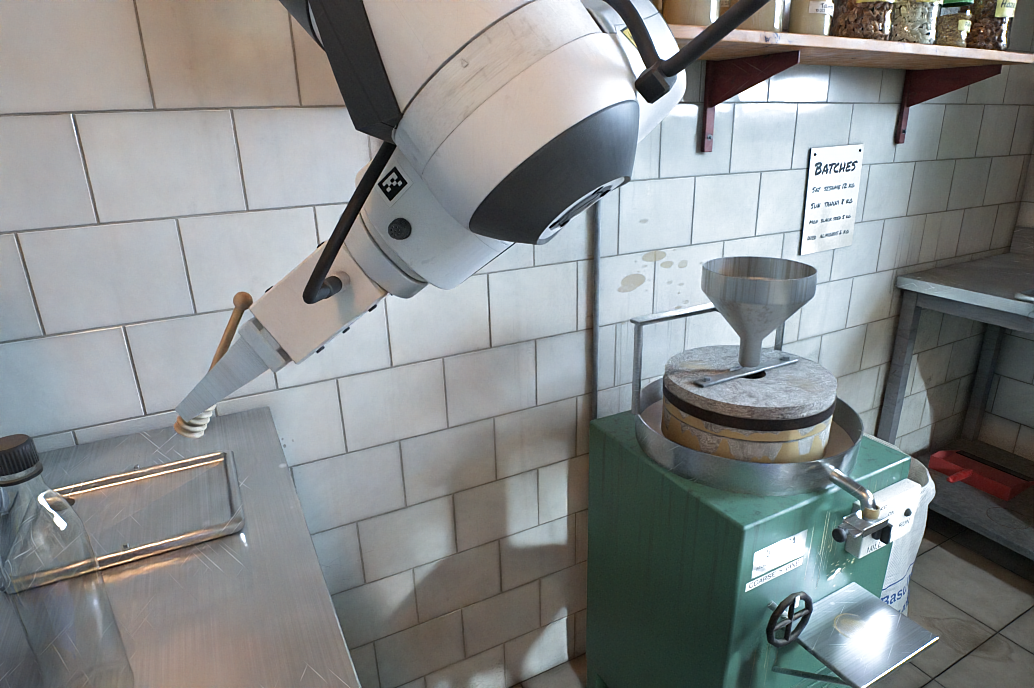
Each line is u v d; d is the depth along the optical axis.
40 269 0.845
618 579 1.272
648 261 1.339
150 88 0.846
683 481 1.042
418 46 0.218
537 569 1.451
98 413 0.931
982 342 2.140
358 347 1.093
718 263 1.149
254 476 0.824
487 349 1.218
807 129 1.447
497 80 0.216
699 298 1.441
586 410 1.379
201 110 0.881
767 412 0.999
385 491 1.202
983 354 2.121
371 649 1.296
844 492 1.018
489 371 1.233
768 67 1.137
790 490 0.990
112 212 0.866
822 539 1.029
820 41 1.041
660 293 1.381
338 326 0.365
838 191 1.552
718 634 1.011
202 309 0.958
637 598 1.219
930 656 1.566
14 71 0.771
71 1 0.778
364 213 0.349
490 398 1.253
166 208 0.896
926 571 1.866
